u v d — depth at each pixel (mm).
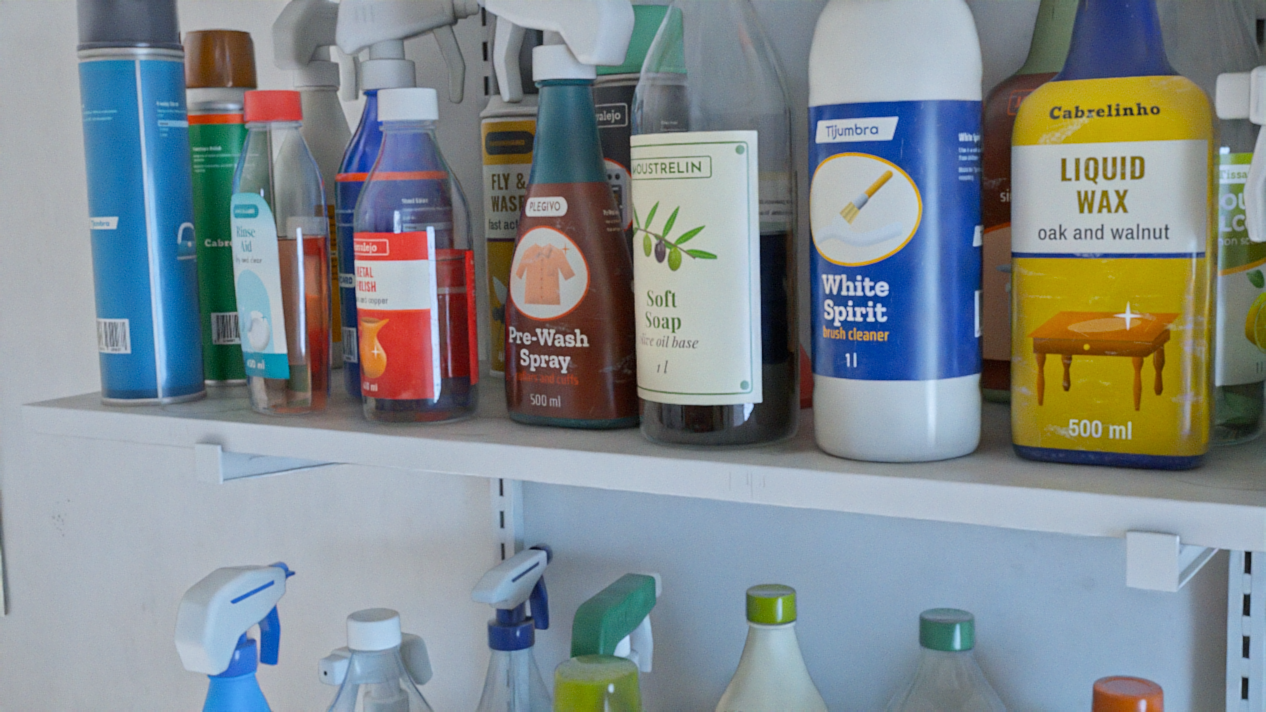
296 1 1045
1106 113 618
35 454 1388
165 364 902
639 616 972
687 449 708
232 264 970
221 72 963
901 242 643
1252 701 839
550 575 1099
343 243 883
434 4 874
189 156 916
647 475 694
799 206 963
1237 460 645
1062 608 904
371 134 875
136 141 883
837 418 669
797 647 921
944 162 642
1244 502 565
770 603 909
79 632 1385
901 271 645
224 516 1268
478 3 885
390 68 877
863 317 653
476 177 1093
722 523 1019
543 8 763
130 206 886
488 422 804
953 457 665
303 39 1028
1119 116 616
